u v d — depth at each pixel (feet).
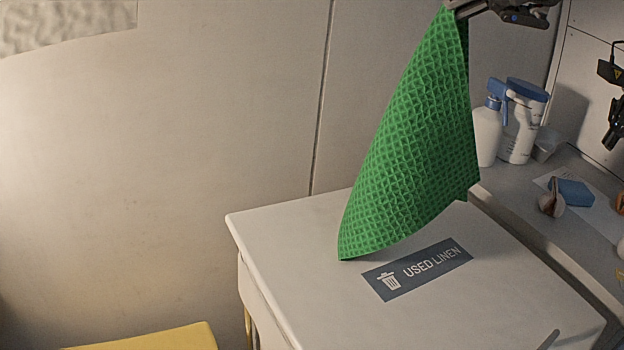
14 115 1.057
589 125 2.518
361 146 2.131
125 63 1.250
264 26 1.472
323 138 1.962
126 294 1.826
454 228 1.635
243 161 1.789
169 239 1.798
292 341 1.064
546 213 1.765
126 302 1.854
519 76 2.632
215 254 2.010
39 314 1.545
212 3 1.304
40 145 1.193
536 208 1.801
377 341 1.073
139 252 1.739
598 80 2.317
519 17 0.873
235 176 1.811
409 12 1.786
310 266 1.349
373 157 1.185
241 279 1.509
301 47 1.614
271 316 1.197
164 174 1.602
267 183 1.934
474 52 2.201
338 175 2.162
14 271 1.346
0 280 1.305
